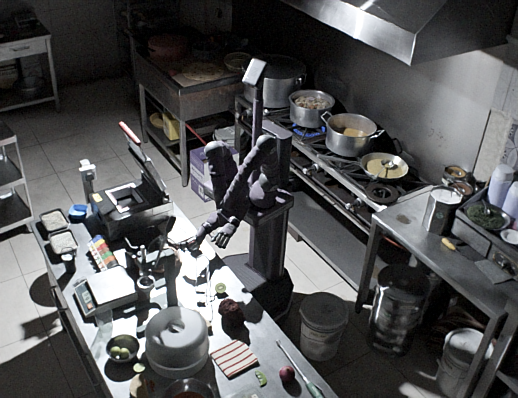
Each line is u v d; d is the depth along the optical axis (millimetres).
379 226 3450
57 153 5391
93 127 5821
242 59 4994
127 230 3049
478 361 2977
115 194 3176
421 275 3444
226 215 2905
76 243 2966
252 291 3662
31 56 6056
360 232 4430
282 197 3226
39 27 5695
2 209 4407
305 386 2347
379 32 2730
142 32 5946
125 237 3004
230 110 4716
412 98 3732
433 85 3539
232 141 5023
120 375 2349
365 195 3574
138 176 5127
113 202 3076
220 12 5557
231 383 2345
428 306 3656
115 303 2631
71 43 6419
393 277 3417
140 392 2252
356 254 4217
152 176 2997
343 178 3734
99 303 2581
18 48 5463
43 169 5159
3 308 3770
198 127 5262
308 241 4341
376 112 4074
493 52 3082
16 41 5384
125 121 5947
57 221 3107
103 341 2491
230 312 2553
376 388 3389
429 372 3495
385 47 2736
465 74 3299
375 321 3500
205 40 5363
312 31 4434
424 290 3339
